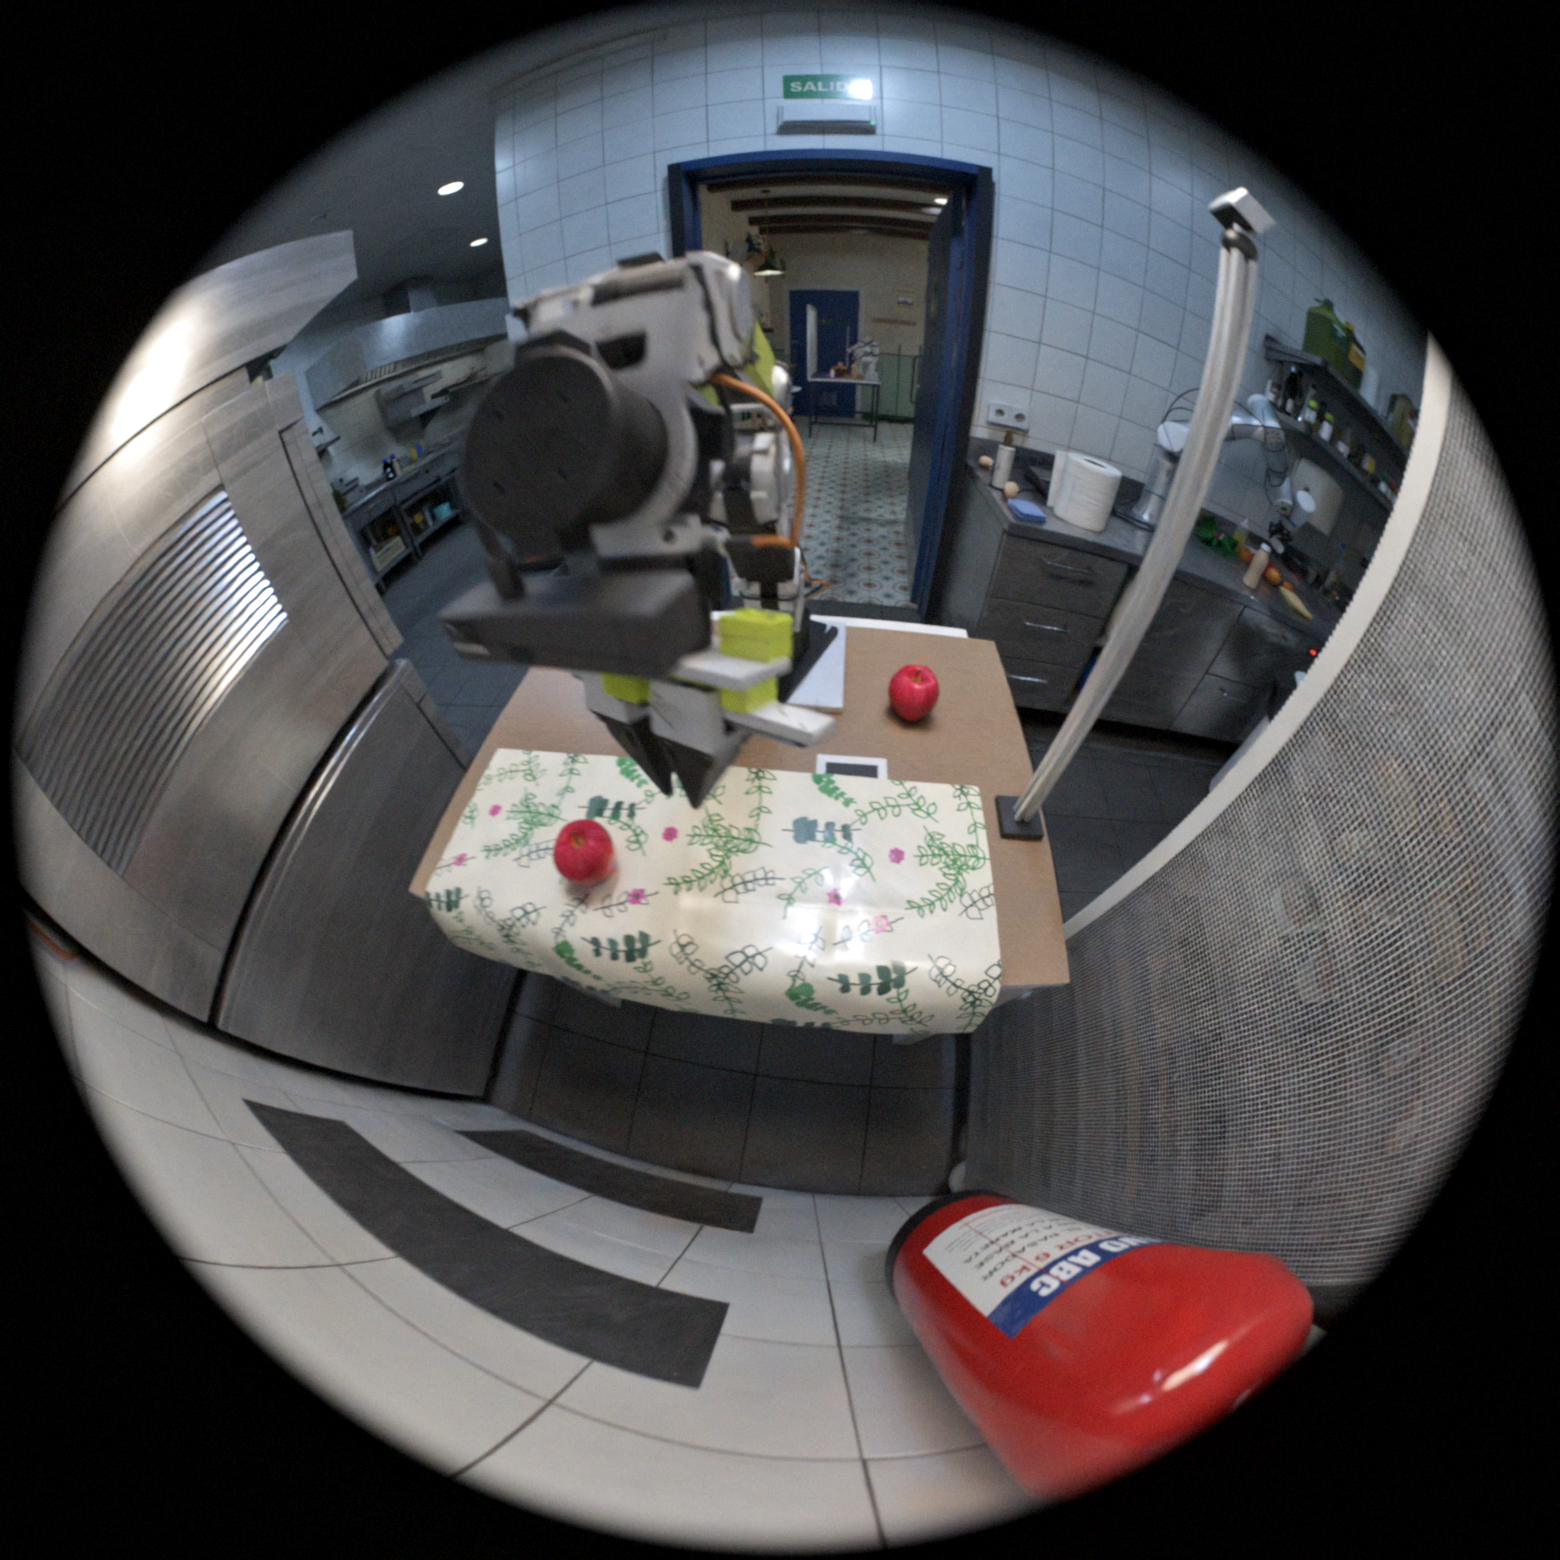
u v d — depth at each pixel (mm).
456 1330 97
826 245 3578
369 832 616
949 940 460
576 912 484
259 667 359
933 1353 123
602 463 105
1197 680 1313
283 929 406
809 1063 1052
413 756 725
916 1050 1059
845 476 3698
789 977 447
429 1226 226
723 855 534
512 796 589
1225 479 1159
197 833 260
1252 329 561
